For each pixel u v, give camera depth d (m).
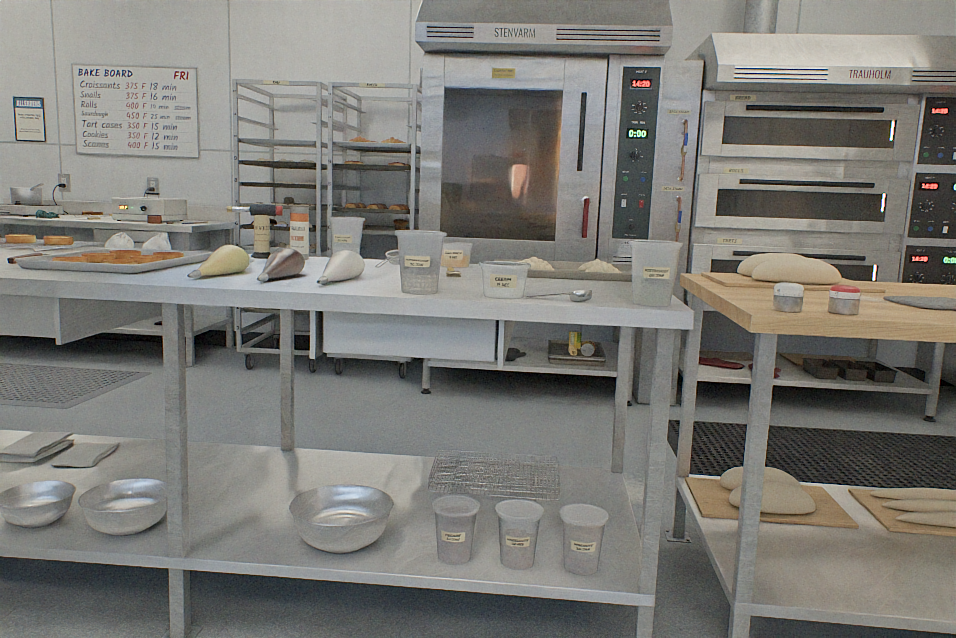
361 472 2.507
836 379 4.304
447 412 4.003
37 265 1.966
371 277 2.081
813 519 2.243
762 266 2.221
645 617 1.811
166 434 1.849
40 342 5.349
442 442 3.520
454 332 1.847
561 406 4.200
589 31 3.674
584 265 2.415
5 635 1.935
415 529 2.100
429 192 4.082
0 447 2.628
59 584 2.181
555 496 2.367
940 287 2.371
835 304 1.699
